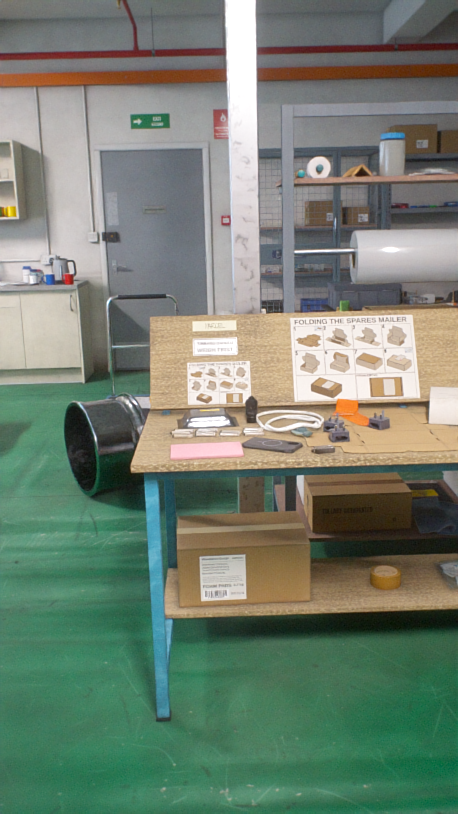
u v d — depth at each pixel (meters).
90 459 4.422
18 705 2.390
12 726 2.291
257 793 1.998
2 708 2.378
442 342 2.665
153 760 2.131
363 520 3.124
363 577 2.787
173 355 2.646
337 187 6.683
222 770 2.085
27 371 7.200
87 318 7.431
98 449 3.956
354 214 7.084
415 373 2.636
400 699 2.371
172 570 2.883
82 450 4.417
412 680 2.466
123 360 7.697
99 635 2.784
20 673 2.561
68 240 7.417
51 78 7.010
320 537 3.082
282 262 2.812
